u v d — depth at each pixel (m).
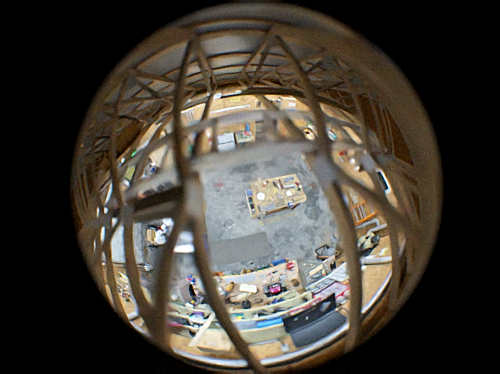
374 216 1.636
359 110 0.424
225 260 2.529
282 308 0.864
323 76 1.083
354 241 0.295
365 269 0.783
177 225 0.227
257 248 2.729
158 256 0.130
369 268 0.770
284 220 3.100
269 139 4.674
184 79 0.236
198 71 0.837
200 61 0.375
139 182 0.324
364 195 0.248
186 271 2.200
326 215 3.145
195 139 0.539
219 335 0.289
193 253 0.285
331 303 0.516
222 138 3.571
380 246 1.020
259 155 0.449
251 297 1.449
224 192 3.464
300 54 0.505
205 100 1.293
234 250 2.681
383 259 0.573
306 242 2.782
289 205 2.448
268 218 3.126
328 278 1.235
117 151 0.554
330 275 1.295
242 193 3.463
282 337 0.324
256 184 2.695
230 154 0.403
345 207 0.368
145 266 1.687
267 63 0.977
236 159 0.435
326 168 0.440
